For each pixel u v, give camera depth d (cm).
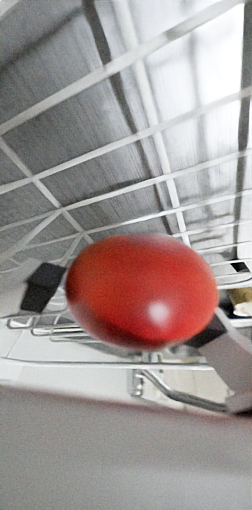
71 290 5.5
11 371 26.4
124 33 6.3
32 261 6.2
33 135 10.6
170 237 6.1
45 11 7.1
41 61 8.2
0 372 25.1
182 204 14.0
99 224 16.2
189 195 13.4
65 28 7.4
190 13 6.9
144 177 12.4
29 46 7.8
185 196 13.5
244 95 7.3
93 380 42.5
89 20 7.2
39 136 10.7
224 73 8.2
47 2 6.9
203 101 9.0
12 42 7.8
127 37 6.4
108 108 9.4
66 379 35.3
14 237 18.3
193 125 9.8
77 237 13.7
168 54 7.8
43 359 32.1
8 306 5.2
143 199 13.8
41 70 8.4
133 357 50.9
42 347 32.7
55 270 6.2
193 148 10.8
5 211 15.5
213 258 19.5
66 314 37.6
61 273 6.2
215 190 12.9
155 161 11.5
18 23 7.3
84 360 41.9
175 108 9.3
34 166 12.2
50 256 20.7
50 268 6.2
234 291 53.4
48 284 5.4
